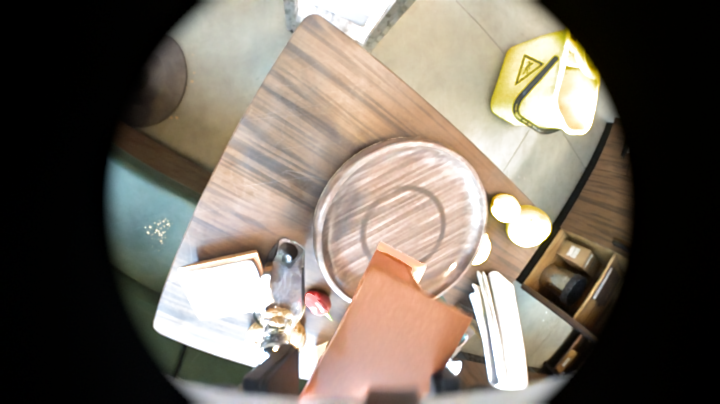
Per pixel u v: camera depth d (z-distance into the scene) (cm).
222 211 34.3
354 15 76.6
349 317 7.0
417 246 39.7
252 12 83.3
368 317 6.9
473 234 41.0
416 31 102.1
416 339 6.7
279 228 37.4
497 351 38.6
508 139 132.6
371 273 7.0
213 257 35.9
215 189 33.2
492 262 52.6
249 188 34.5
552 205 159.6
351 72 33.4
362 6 72.4
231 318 39.8
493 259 52.4
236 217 35.1
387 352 6.8
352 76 33.6
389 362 6.7
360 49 32.8
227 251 36.2
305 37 30.4
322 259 33.1
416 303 6.8
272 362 7.2
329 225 33.9
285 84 31.6
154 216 56.3
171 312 36.4
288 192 36.2
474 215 40.1
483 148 129.7
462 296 53.2
